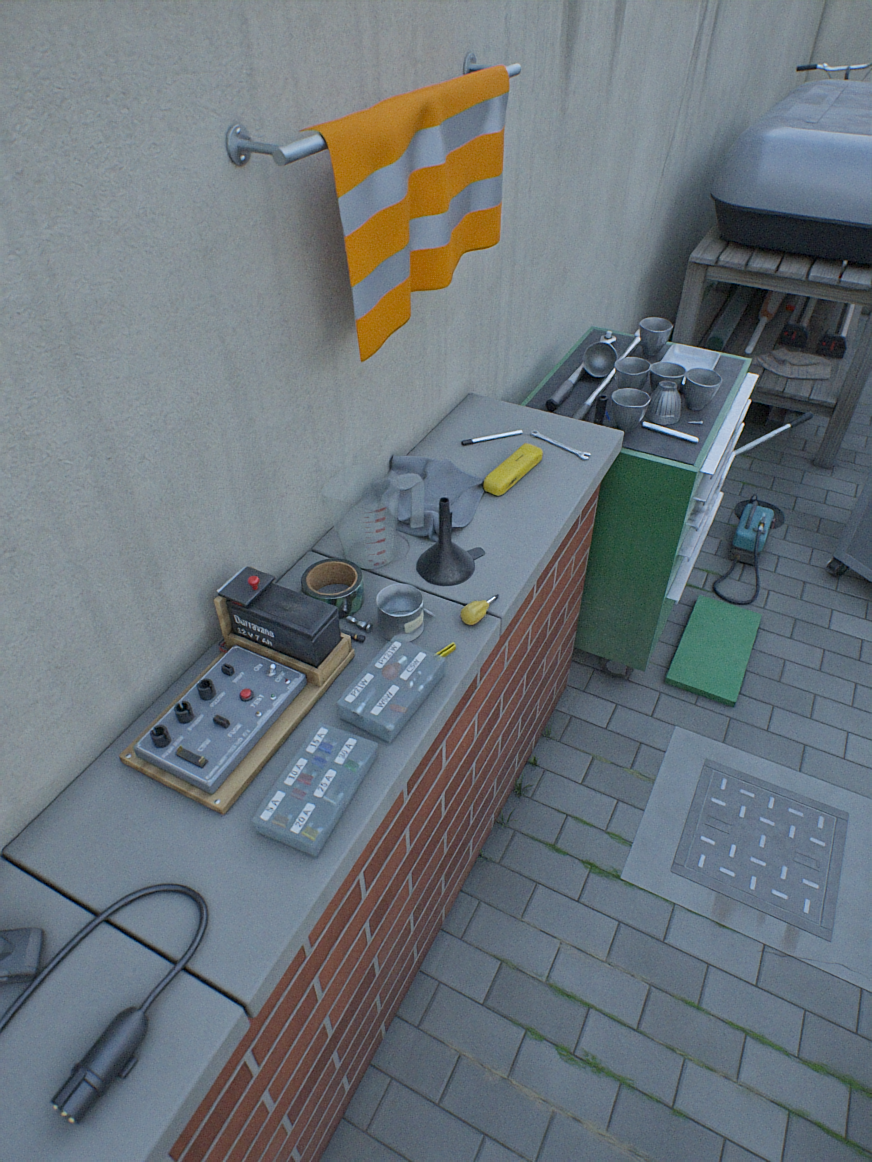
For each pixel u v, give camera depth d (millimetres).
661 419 1824
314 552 1385
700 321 3460
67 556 899
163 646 1105
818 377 3042
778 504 2930
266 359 1113
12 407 777
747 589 2570
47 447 829
